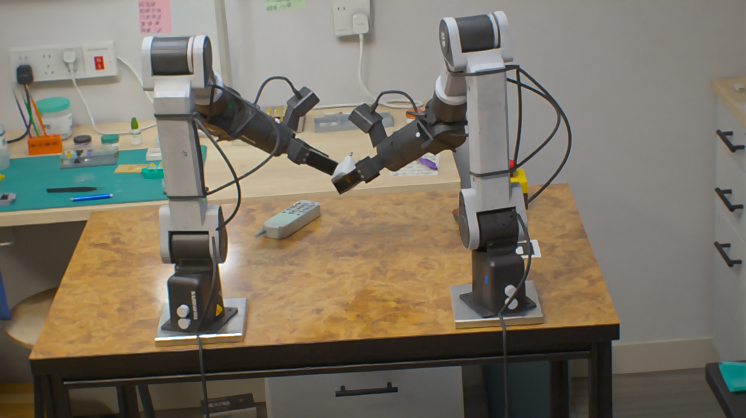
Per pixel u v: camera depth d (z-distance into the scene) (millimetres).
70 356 2342
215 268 2282
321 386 3224
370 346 2340
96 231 2810
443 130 2489
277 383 3216
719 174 3628
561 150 3652
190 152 2270
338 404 3240
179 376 2367
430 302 2439
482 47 2289
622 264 3763
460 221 2354
